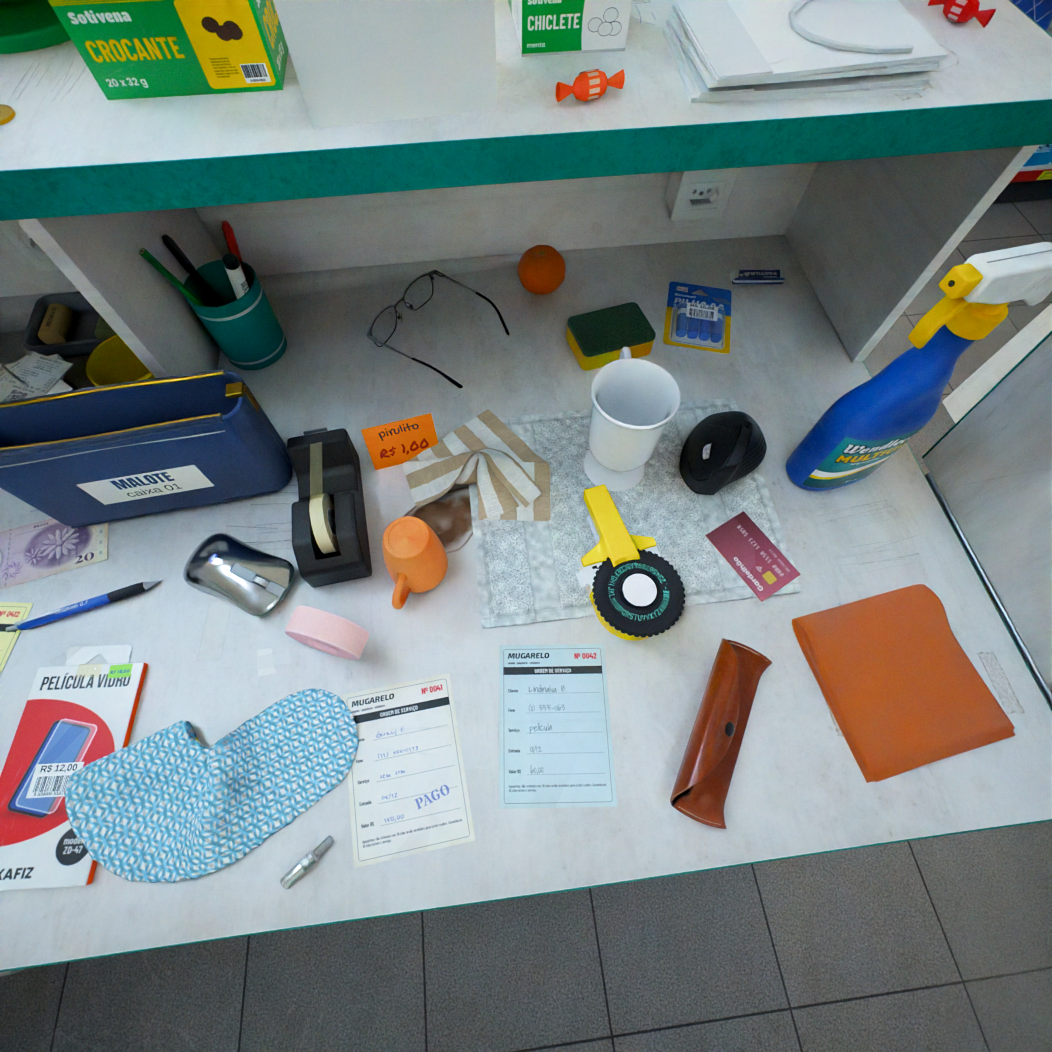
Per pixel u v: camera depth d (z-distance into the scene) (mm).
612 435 491
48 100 382
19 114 374
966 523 549
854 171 626
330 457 552
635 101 381
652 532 556
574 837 437
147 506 554
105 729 467
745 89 374
